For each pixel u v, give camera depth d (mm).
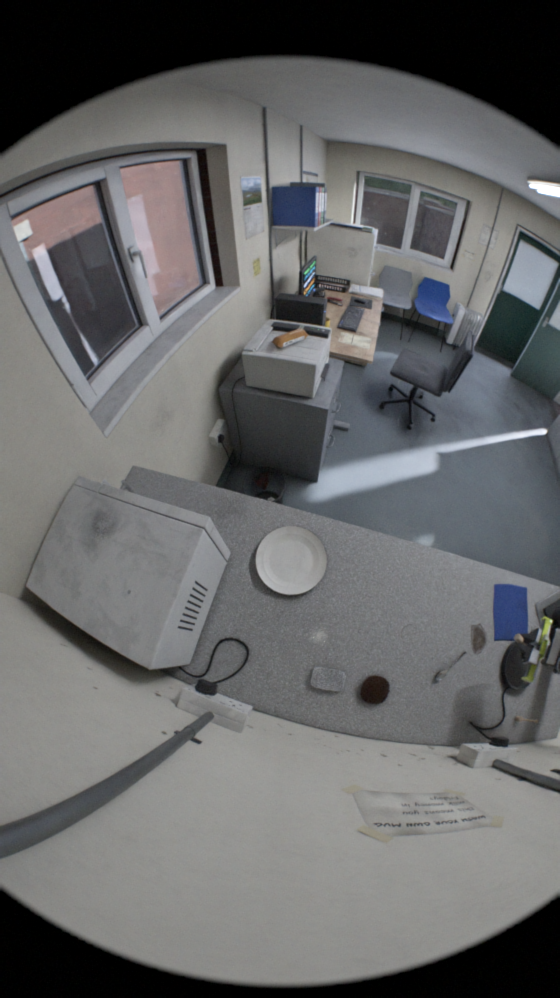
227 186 697
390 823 207
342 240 1736
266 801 241
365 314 1828
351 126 526
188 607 632
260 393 1441
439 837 157
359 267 1952
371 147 966
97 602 546
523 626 736
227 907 57
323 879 104
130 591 559
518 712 610
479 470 2082
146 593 558
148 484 986
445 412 2353
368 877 103
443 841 146
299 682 719
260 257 1317
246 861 120
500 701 640
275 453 1873
